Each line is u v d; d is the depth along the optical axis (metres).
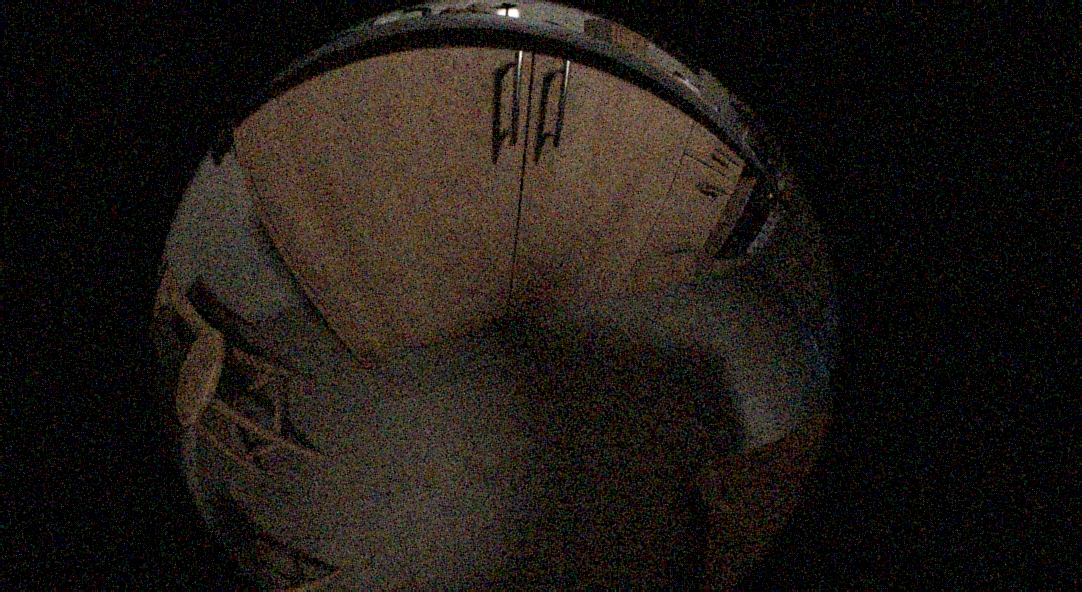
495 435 0.680
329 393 0.722
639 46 0.153
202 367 0.269
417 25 0.096
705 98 0.496
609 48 0.152
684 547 0.421
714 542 0.300
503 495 0.576
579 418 0.715
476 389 0.767
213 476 0.401
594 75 0.229
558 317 0.963
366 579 0.384
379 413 0.699
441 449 0.647
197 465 0.376
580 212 0.506
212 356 0.288
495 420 0.708
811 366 0.823
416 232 0.427
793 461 0.165
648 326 0.958
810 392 0.679
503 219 0.468
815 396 0.644
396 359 0.820
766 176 0.403
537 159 0.372
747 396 0.735
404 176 0.328
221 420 0.568
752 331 0.993
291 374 0.611
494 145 0.330
